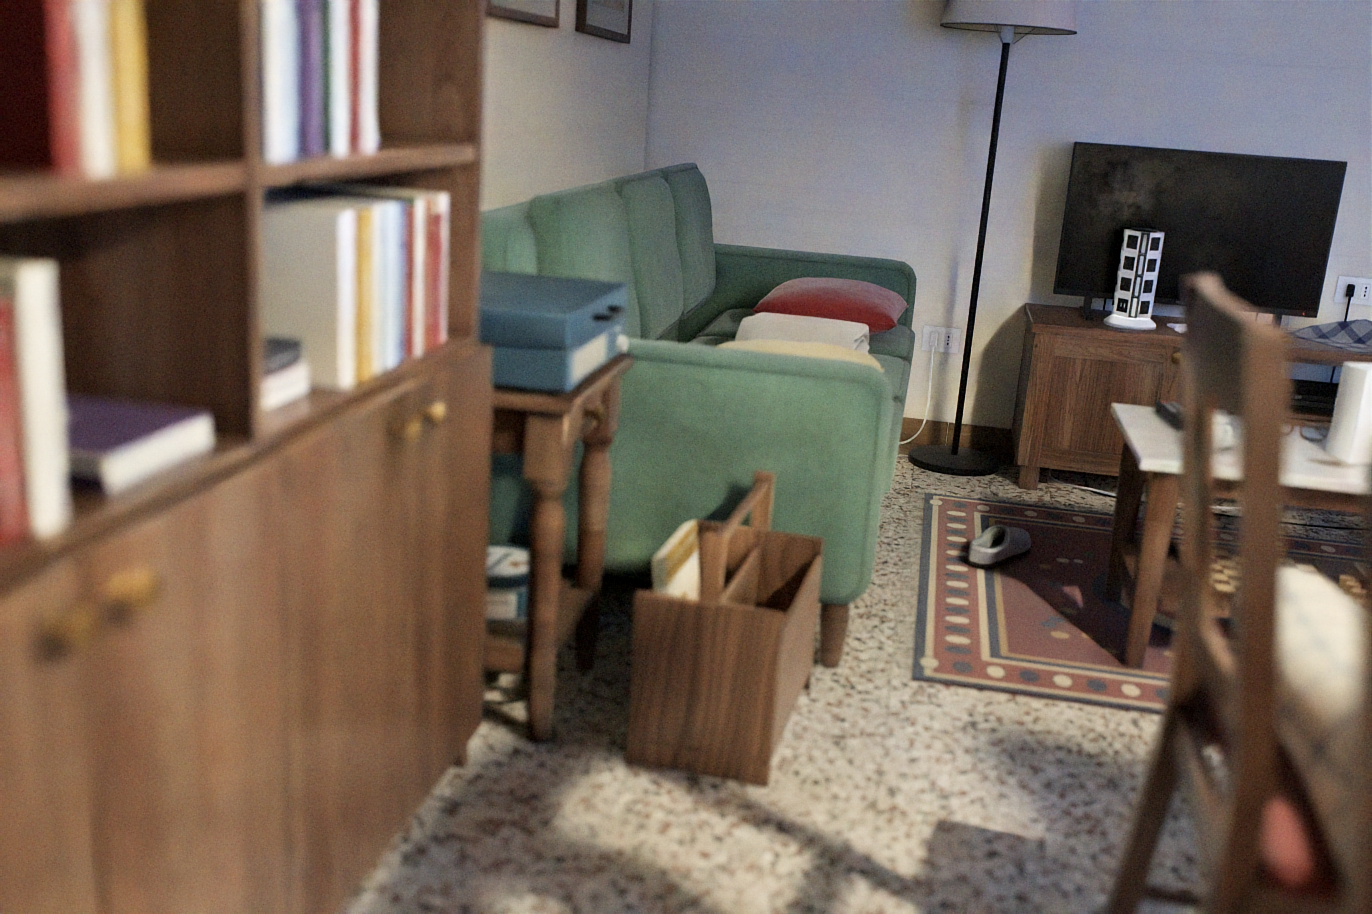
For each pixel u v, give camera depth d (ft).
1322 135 12.802
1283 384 3.505
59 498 3.491
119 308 4.341
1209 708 4.865
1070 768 7.452
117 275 4.312
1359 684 2.621
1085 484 13.118
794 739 7.560
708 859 6.326
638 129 13.599
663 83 13.827
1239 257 12.519
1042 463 12.647
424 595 5.881
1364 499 2.553
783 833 6.593
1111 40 12.932
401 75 6.103
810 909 5.994
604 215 9.254
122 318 4.348
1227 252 12.527
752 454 8.107
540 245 8.583
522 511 8.474
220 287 4.256
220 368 4.329
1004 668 8.678
